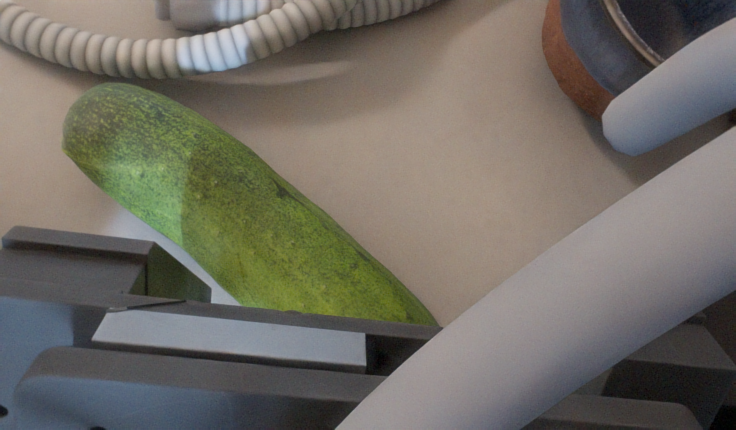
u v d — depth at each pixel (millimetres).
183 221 198
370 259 206
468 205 254
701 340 126
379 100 254
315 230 200
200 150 196
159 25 242
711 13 263
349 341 101
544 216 259
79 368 86
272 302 196
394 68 258
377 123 252
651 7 275
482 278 249
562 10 228
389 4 249
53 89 229
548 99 270
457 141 258
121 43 221
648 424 96
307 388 90
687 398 122
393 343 105
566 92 252
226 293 228
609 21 205
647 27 276
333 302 191
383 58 258
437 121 258
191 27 233
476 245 251
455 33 267
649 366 117
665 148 277
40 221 220
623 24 202
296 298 193
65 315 99
